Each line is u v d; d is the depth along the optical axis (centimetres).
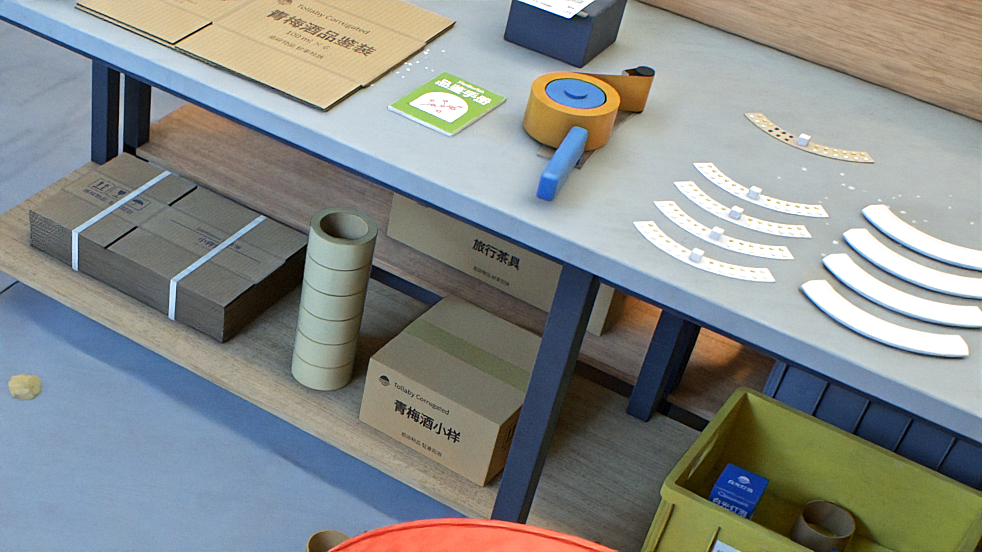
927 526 216.7
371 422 236.1
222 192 285.4
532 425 186.9
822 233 168.3
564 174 166.8
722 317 157.4
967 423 147.3
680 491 205.4
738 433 227.5
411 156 174.0
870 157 181.4
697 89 191.3
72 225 257.4
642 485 231.3
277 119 179.3
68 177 283.2
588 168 174.9
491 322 237.4
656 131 182.5
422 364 228.3
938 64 189.7
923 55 190.2
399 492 249.6
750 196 172.3
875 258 163.8
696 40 201.5
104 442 253.3
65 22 192.0
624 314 264.0
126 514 241.0
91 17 193.5
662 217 168.3
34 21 195.0
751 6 200.0
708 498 228.1
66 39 193.3
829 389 239.2
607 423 241.6
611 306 254.6
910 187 177.2
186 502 244.1
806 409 243.8
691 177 175.2
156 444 253.9
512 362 230.3
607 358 254.3
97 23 192.4
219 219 262.0
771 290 159.3
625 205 169.6
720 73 195.0
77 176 283.7
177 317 252.4
